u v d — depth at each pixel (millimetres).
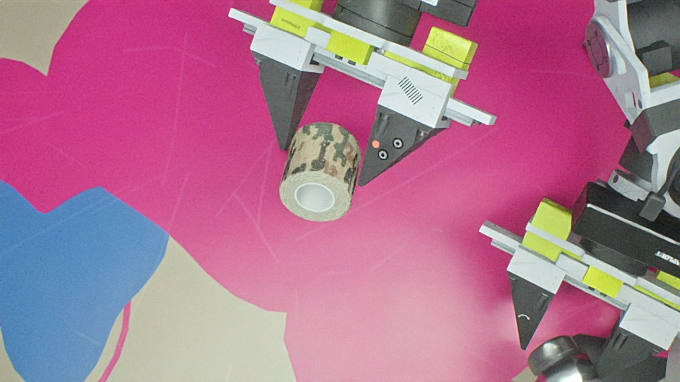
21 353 828
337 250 840
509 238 693
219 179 849
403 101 589
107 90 862
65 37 870
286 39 615
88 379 825
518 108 857
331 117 857
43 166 852
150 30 870
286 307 833
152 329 831
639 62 572
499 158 850
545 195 845
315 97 860
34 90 863
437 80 579
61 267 839
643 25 591
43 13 874
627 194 642
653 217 573
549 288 679
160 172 851
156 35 869
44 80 864
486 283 834
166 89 862
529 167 849
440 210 844
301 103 640
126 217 845
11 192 849
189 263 839
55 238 843
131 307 834
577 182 847
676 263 574
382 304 833
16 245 842
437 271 836
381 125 607
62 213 846
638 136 595
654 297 661
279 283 836
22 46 869
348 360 826
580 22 868
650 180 633
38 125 858
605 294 657
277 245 841
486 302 832
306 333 829
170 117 858
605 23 602
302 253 839
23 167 852
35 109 860
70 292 836
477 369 824
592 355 824
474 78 861
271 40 619
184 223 844
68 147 855
